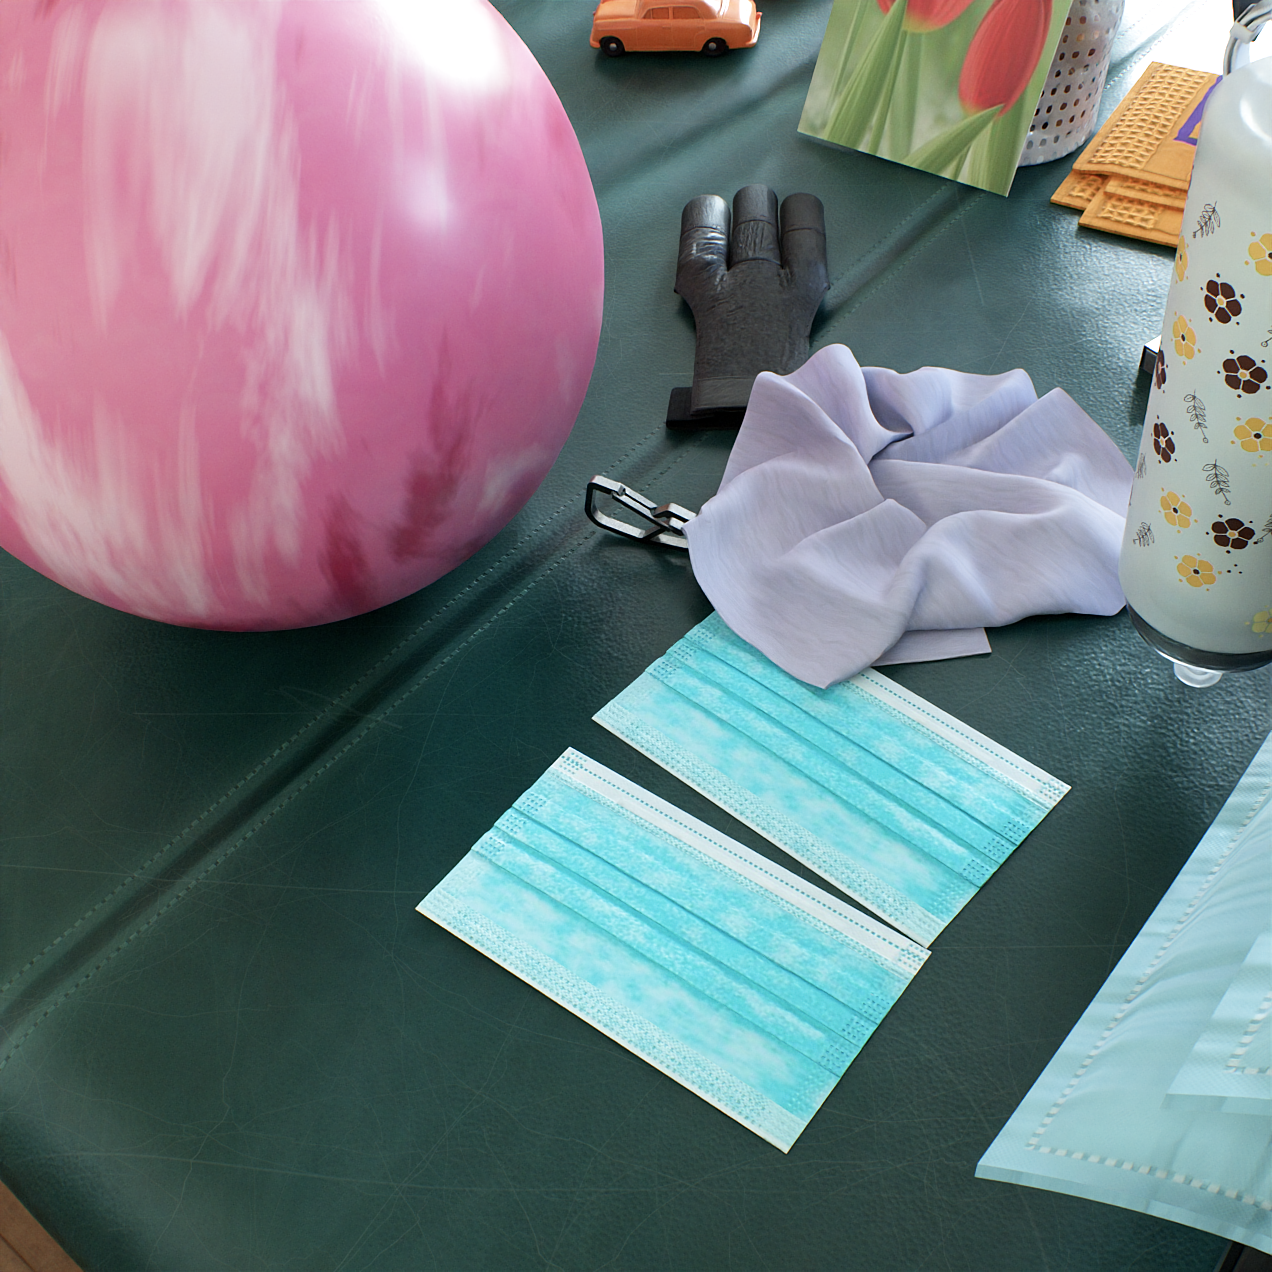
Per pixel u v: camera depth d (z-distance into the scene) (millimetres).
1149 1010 371
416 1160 579
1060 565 718
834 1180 561
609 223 947
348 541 608
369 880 658
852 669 699
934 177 949
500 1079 597
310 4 561
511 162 596
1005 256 896
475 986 623
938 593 714
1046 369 831
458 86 584
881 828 653
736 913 631
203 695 729
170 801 692
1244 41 735
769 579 739
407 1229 563
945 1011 600
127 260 538
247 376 554
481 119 588
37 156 539
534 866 653
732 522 758
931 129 945
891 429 799
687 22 1040
